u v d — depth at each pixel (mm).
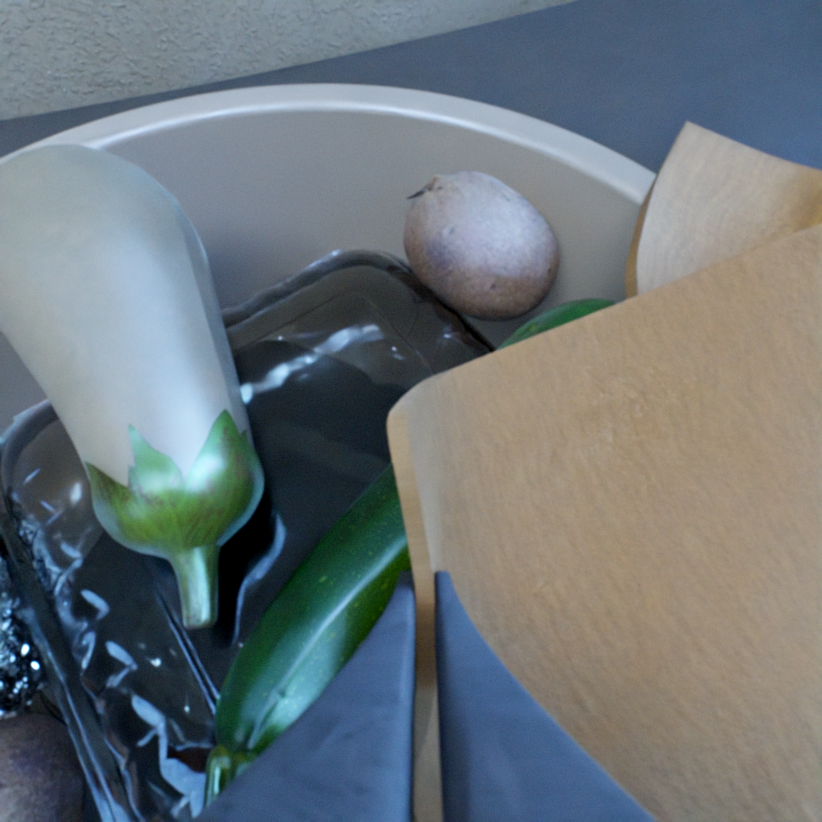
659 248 219
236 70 615
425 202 273
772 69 552
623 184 259
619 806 68
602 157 267
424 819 134
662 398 176
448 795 74
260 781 72
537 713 85
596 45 580
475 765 74
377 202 334
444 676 97
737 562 165
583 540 169
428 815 135
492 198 269
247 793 70
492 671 96
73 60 569
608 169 263
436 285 281
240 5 570
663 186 226
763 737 148
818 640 159
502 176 294
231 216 338
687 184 226
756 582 163
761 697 152
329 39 617
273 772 73
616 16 600
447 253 268
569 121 532
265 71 624
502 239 266
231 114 292
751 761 144
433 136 293
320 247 366
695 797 139
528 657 158
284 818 66
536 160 278
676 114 531
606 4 610
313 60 629
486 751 77
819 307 174
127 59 580
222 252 356
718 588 163
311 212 344
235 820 66
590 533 170
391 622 115
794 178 220
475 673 96
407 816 73
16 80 570
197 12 565
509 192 276
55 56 563
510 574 166
